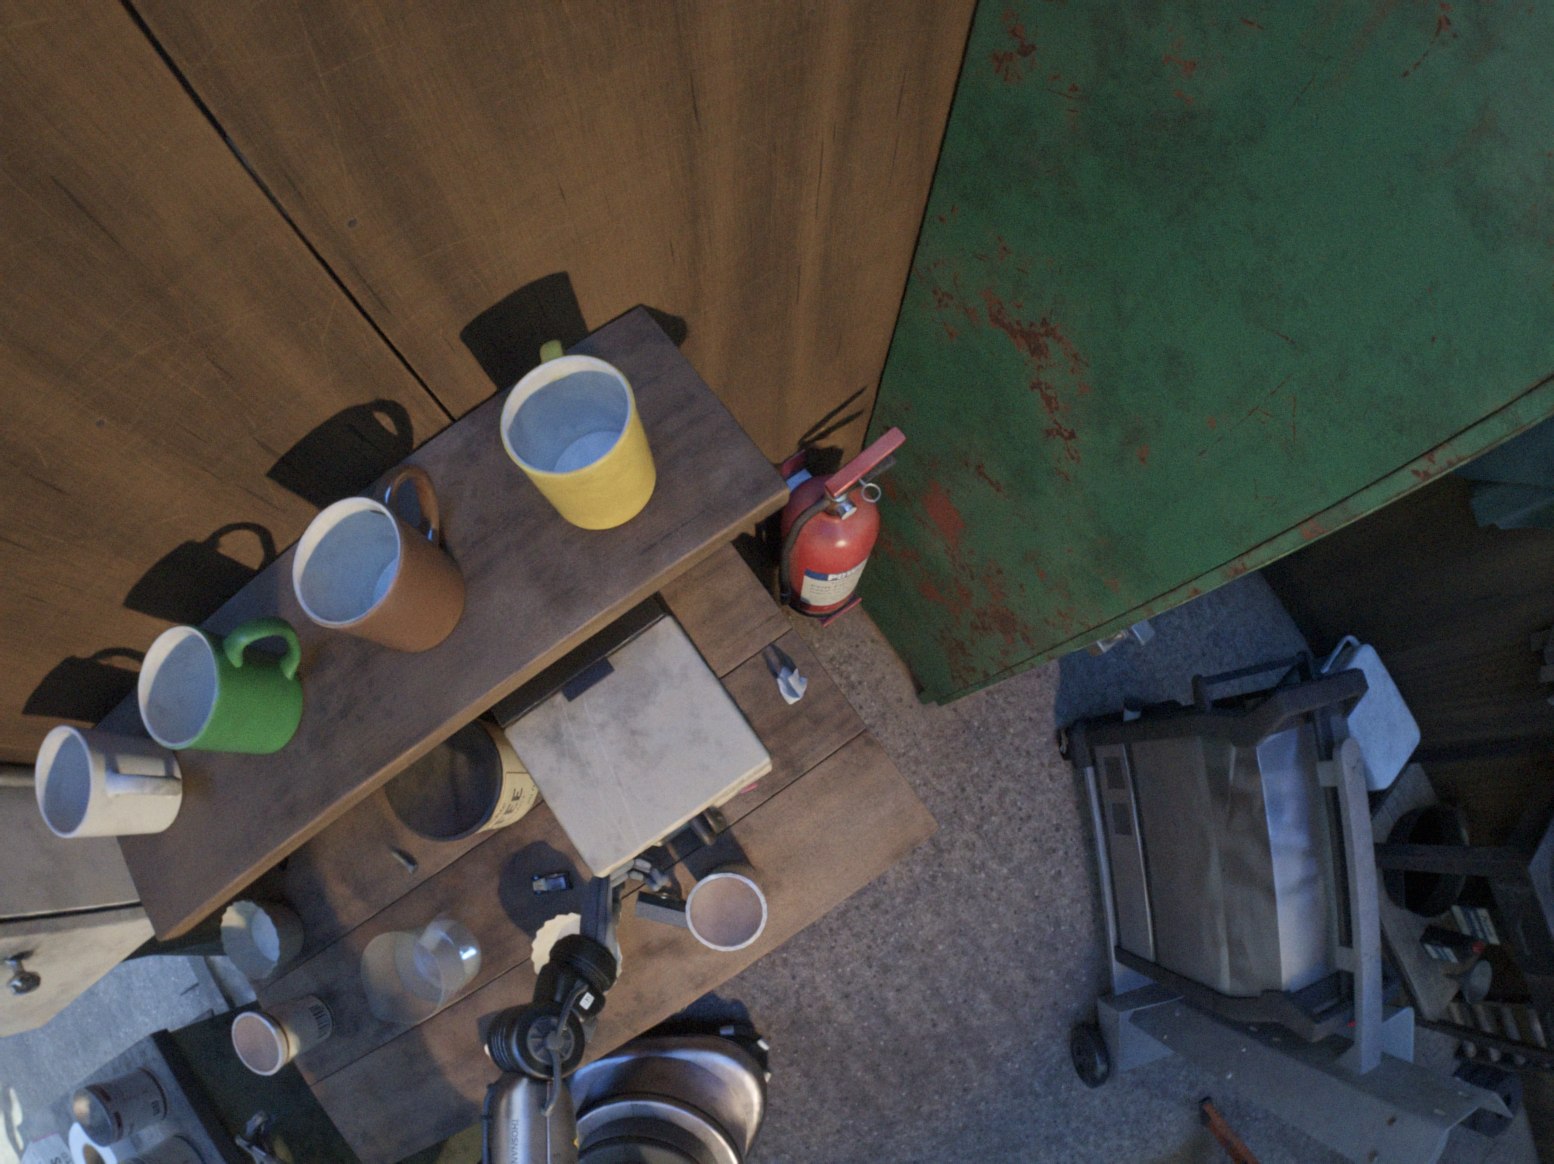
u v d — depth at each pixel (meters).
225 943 0.765
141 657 0.421
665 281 0.499
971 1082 1.586
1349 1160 1.418
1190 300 0.417
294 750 0.422
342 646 0.440
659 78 0.328
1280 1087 0.907
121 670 0.412
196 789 0.414
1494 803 1.318
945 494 0.980
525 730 0.592
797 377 0.782
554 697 0.599
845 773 0.904
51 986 0.400
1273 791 1.010
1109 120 0.370
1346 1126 0.711
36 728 0.371
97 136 0.159
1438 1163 1.357
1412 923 1.428
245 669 0.367
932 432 0.899
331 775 0.419
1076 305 0.525
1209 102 0.298
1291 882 0.970
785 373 0.755
